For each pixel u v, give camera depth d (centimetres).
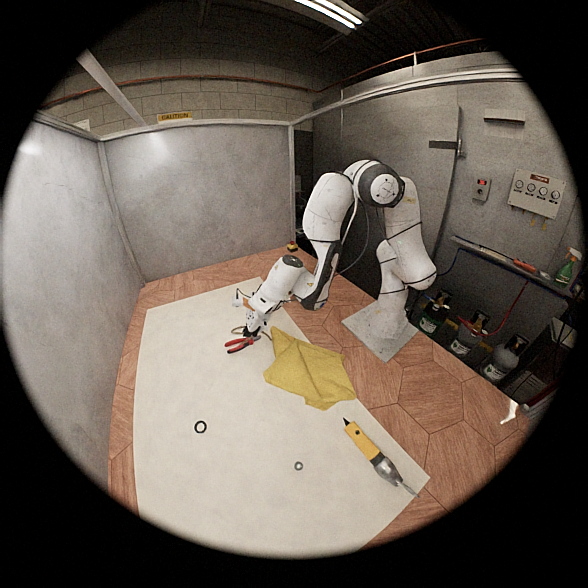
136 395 42.9
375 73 200.2
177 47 91.4
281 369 57.6
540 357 51.4
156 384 48.5
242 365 59.9
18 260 17.7
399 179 33.1
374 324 68.5
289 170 128.7
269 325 78.1
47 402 14.9
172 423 37.9
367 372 55.4
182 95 120.7
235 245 133.4
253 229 135.4
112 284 66.8
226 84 134.6
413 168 110.7
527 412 22.1
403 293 57.8
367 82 116.7
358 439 33.5
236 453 33.3
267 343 69.3
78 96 66.4
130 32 59.7
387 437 34.8
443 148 85.3
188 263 119.9
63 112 64.4
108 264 66.7
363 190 35.7
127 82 84.9
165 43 83.5
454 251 106.5
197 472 27.0
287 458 32.8
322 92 184.5
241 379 54.8
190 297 95.3
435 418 35.8
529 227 56.1
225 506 20.5
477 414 31.5
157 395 45.0
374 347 63.2
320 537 14.7
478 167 75.0
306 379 52.5
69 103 64.1
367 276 186.4
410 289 141.4
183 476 25.2
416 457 27.7
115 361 50.3
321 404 46.5
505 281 74.9
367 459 30.5
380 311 64.9
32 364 15.4
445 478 20.0
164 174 88.5
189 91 121.8
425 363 54.1
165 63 95.4
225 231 124.9
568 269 34.5
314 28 130.5
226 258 134.0
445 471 21.6
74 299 38.1
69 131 33.8
